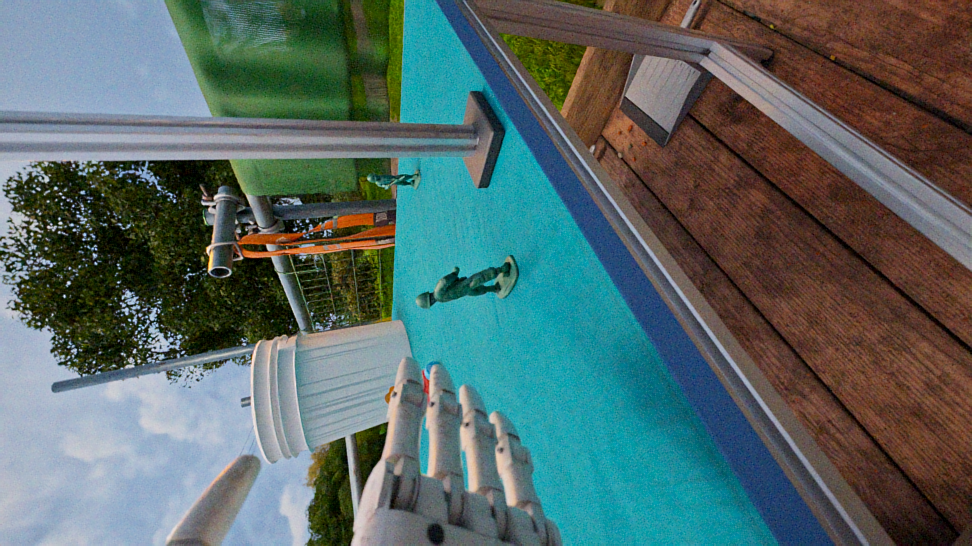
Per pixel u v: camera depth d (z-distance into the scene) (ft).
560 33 1.777
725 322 3.059
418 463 0.412
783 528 0.414
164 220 61.220
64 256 67.213
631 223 0.766
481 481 0.454
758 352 2.841
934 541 2.076
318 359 2.692
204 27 2.098
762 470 0.453
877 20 2.000
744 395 0.583
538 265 0.814
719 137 2.895
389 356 2.867
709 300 3.164
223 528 0.334
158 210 70.313
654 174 3.523
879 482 2.267
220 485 0.355
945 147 1.841
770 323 2.771
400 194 2.382
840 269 2.299
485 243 1.096
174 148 0.703
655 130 3.423
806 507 0.437
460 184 1.235
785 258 2.577
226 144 0.739
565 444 0.813
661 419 0.537
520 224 0.868
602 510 0.713
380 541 0.311
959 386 1.908
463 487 0.422
